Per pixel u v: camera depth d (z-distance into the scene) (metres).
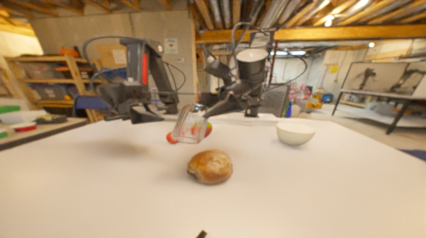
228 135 0.527
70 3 2.226
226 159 0.297
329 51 4.804
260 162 0.356
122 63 2.518
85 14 2.263
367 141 0.484
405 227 0.201
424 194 0.260
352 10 2.151
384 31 2.600
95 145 0.441
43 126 0.814
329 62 4.938
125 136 0.511
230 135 0.527
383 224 0.205
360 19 2.466
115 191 0.261
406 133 2.271
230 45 3.541
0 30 2.996
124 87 0.335
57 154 0.387
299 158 0.376
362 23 2.719
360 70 2.965
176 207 0.230
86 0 1.853
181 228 0.198
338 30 2.683
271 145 0.449
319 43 3.296
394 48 3.618
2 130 0.651
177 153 0.397
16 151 0.401
